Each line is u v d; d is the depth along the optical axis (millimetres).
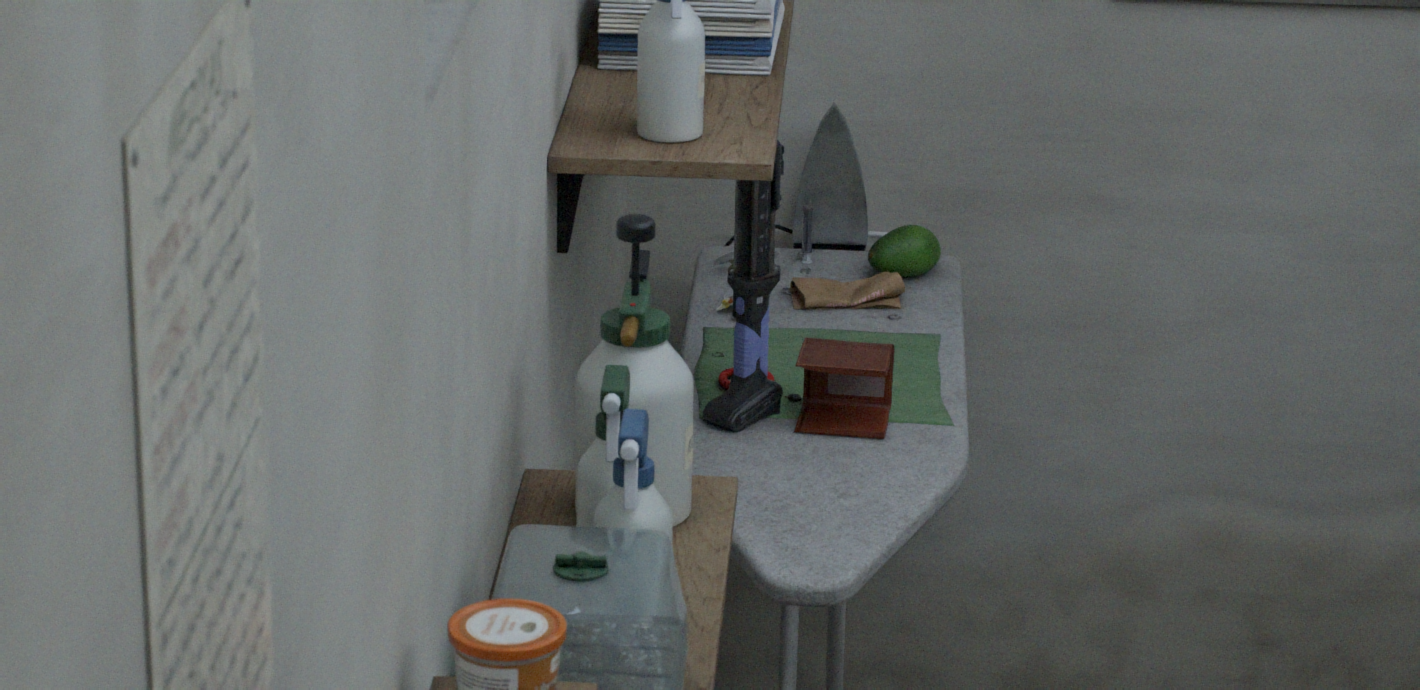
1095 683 4858
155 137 1546
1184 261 4613
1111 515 4759
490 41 2911
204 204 1666
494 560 3101
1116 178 4576
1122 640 4830
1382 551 4753
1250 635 4814
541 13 3349
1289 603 4792
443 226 2634
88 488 1449
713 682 2914
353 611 2234
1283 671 4831
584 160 3457
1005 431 4723
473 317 2861
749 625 4859
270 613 1900
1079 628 4827
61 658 1411
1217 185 4571
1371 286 4609
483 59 2863
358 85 2170
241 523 1800
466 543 2872
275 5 1858
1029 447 4729
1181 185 4574
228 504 1760
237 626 1799
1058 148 4566
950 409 3932
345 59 2112
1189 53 4505
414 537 2530
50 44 1352
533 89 3298
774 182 3792
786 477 3734
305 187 1980
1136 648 4833
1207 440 4708
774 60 3804
